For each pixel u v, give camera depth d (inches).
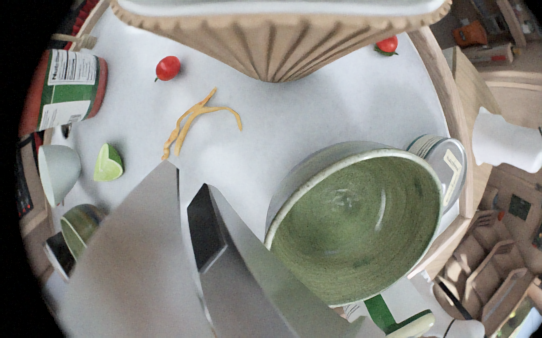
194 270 6.48
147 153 4.59
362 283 4.69
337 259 5.73
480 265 24.14
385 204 5.53
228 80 4.34
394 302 3.79
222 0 2.26
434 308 12.34
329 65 4.55
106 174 3.79
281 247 4.74
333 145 3.65
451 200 5.34
